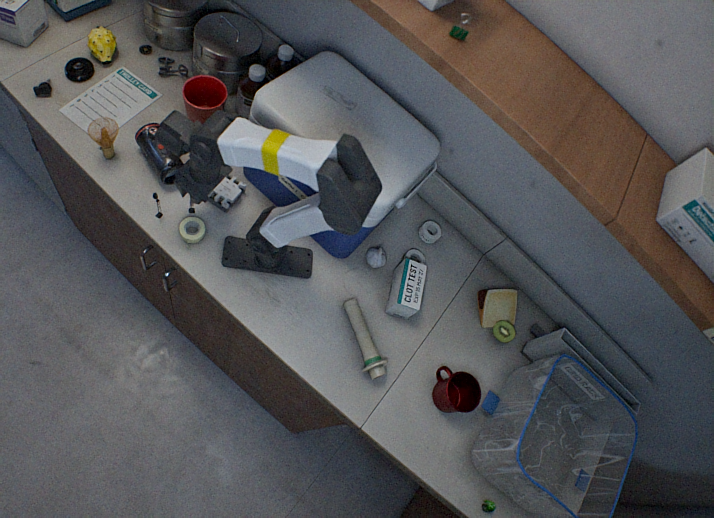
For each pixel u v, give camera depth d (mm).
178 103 1048
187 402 1617
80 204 1268
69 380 1492
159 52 1086
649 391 1165
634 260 929
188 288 1074
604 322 1109
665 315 967
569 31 699
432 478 920
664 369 1076
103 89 989
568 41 713
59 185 1300
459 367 1043
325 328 966
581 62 724
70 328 1558
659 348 1043
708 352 949
